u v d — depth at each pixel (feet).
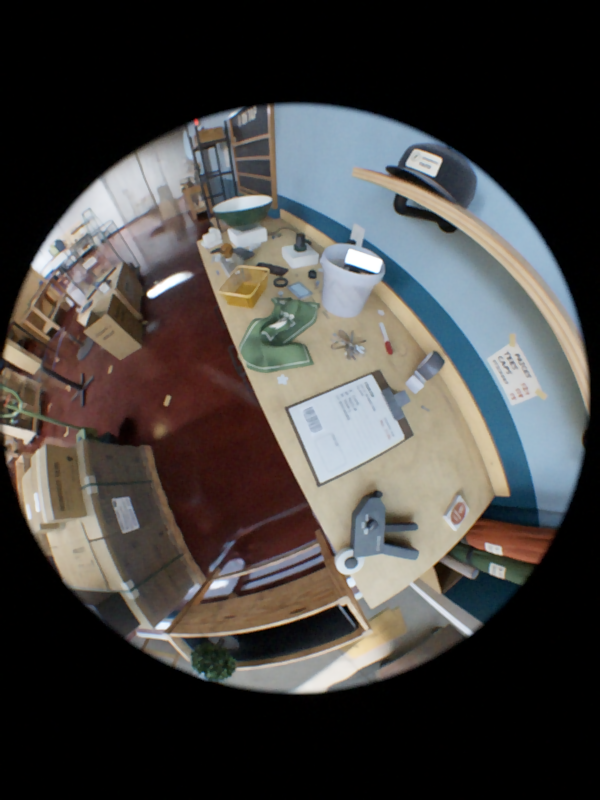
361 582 1.116
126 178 7.130
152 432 4.398
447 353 1.623
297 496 4.009
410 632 2.273
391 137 0.517
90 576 1.173
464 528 1.213
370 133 0.594
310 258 2.222
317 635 1.334
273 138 1.363
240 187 3.607
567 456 0.455
